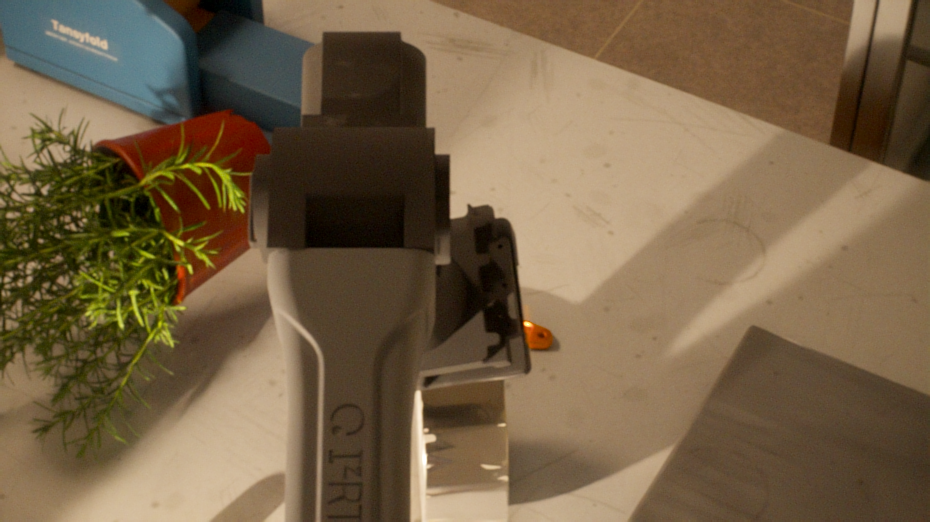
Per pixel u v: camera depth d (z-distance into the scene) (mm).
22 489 1265
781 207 1453
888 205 1456
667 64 2986
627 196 1459
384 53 867
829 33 3044
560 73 1556
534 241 1426
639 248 1422
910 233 1435
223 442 1294
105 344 1353
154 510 1255
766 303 1385
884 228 1439
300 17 1602
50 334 1226
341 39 869
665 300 1387
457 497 1164
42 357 1344
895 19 1461
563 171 1478
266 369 1339
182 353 1348
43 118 1515
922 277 1404
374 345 758
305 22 1598
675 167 1482
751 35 3037
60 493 1263
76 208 1235
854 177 1476
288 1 1617
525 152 1492
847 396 1266
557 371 1340
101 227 1284
